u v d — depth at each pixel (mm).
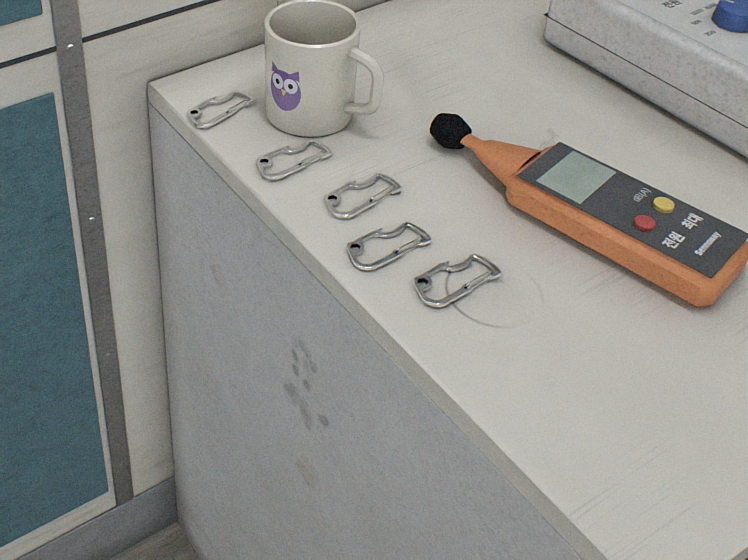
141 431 1172
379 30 966
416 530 699
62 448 1105
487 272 677
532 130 823
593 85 876
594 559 525
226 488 1070
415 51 932
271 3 938
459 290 667
